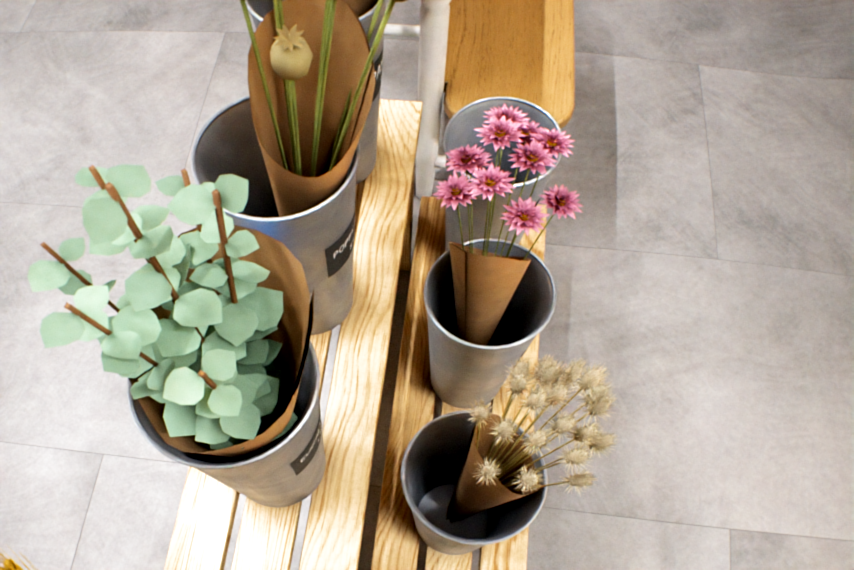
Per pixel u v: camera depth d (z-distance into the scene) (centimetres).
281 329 43.6
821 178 115.0
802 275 108.5
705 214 113.6
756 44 127.0
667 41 128.3
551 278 68.5
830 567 92.1
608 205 115.4
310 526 66.2
